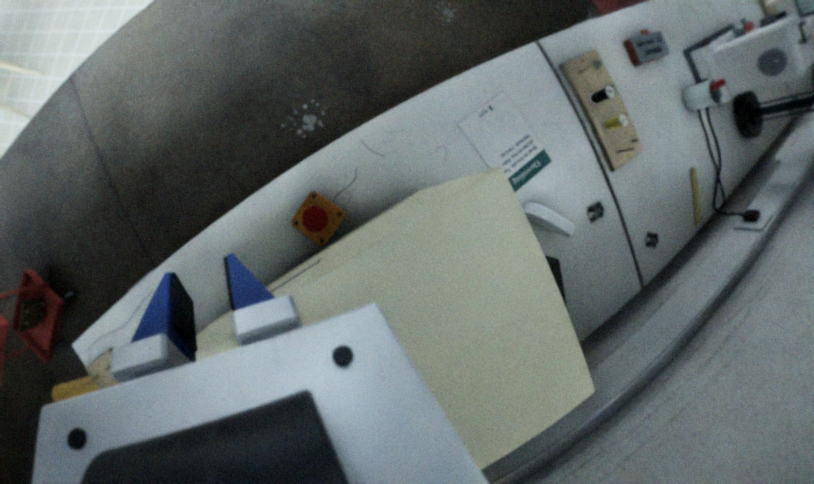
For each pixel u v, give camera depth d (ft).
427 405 0.245
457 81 1.706
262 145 3.888
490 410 0.775
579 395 0.808
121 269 3.855
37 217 3.513
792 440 0.663
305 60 3.783
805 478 0.536
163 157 3.731
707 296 1.559
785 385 0.842
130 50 3.392
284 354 0.267
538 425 0.805
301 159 3.974
